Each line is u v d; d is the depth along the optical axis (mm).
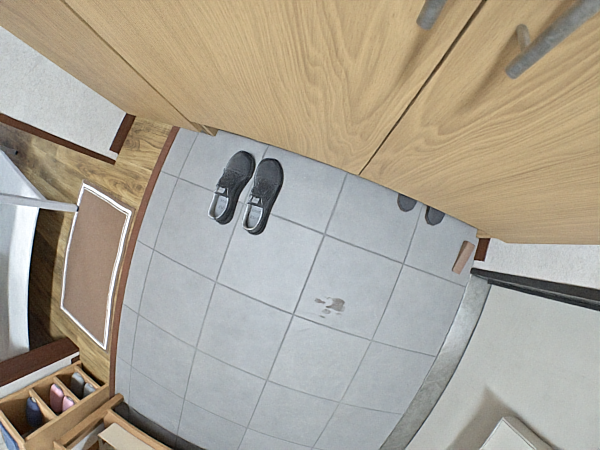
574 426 187
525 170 242
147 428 704
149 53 282
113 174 781
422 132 293
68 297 743
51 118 415
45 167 794
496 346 579
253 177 772
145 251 759
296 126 440
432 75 190
